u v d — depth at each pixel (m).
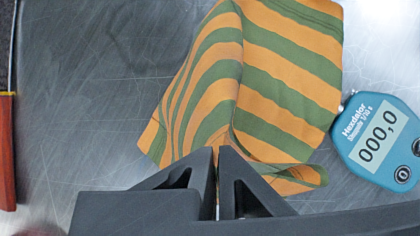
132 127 0.310
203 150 0.124
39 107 0.329
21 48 0.329
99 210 0.080
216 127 0.142
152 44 0.300
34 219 0.343
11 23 0.322
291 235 0.071
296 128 0.268
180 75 0.247
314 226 0.072
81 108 0.319
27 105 0.332
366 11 0.263
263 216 0.111
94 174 0.322
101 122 0.316
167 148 0.289
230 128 0.180
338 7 0.255
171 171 0.109
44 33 0.322
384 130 0.251
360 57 0.267
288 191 0.200
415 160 0.247
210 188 0.111
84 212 0.080
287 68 0.259
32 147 0.335
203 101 0.167
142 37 0.301
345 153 0.259
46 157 0.332
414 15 0.254
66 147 0.326
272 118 0.269
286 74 0.259
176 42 0.296
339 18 0.254
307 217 0.074
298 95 0.257
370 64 0.266
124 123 0.311
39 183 0.337
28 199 0.342
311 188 0.204
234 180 0.115
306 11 0.267
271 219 0.075
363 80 0.268
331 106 0.254
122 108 0.310
